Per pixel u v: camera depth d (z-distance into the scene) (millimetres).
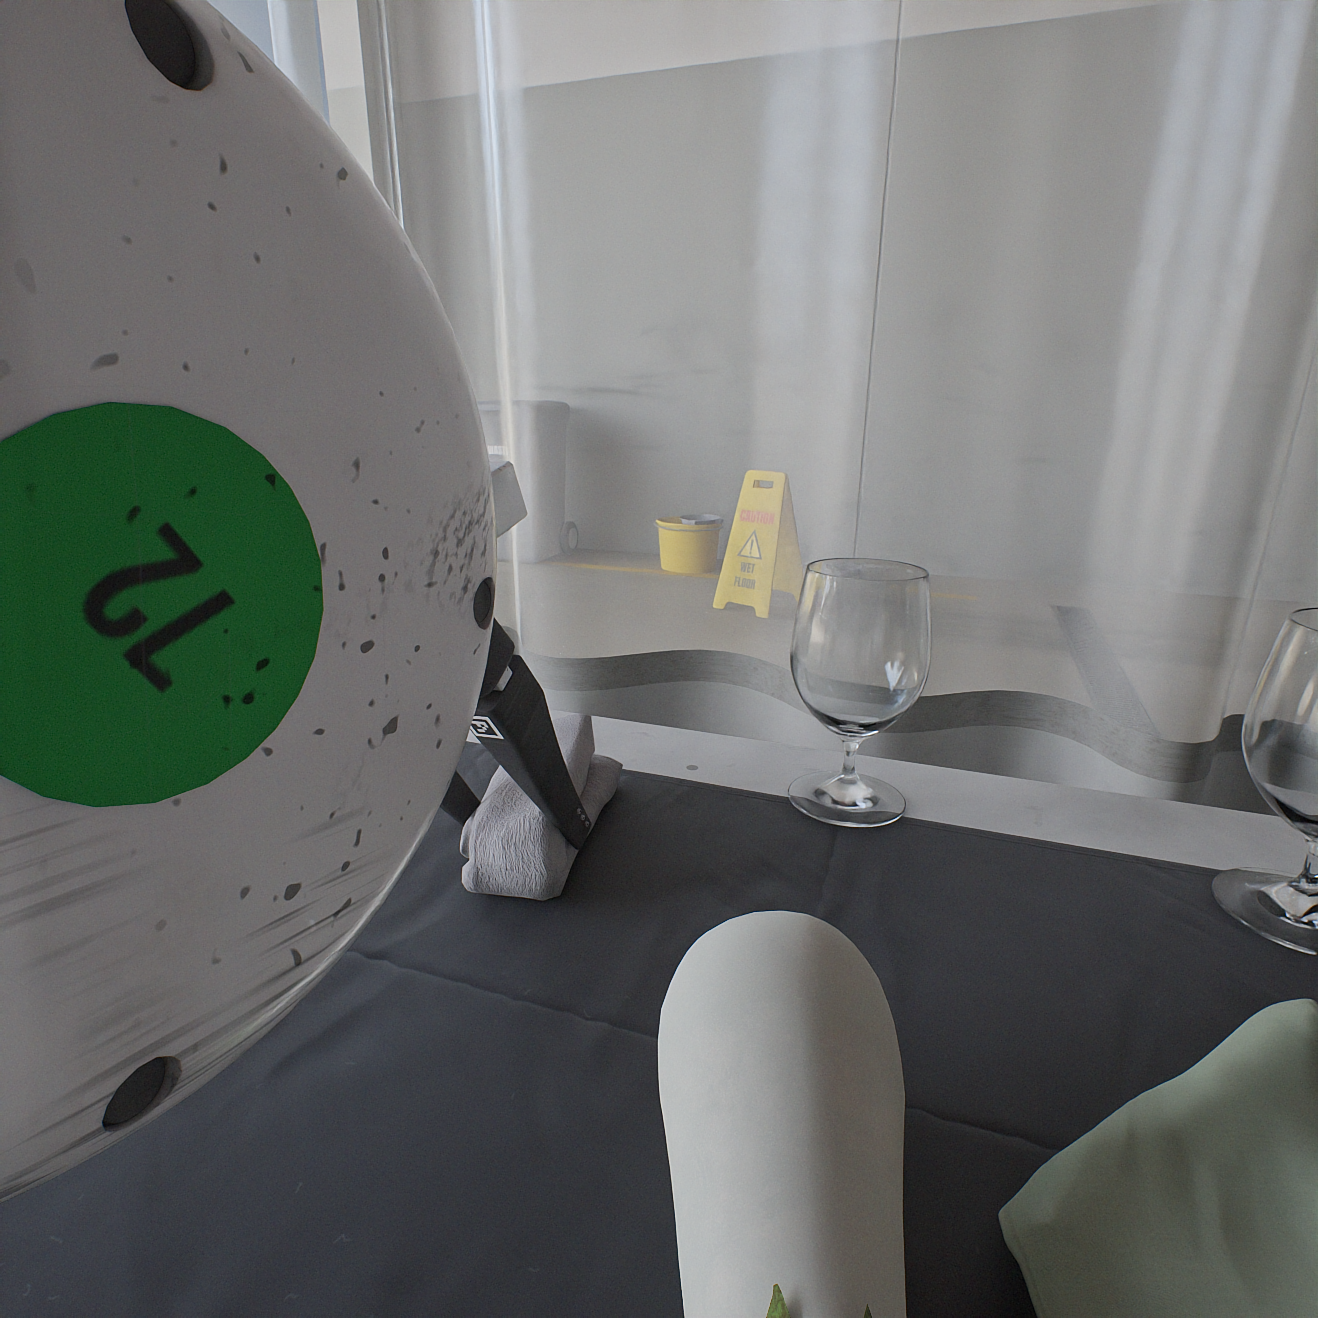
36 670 54
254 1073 300
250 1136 275
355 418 75
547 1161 267
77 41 51
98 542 56
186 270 59
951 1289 229
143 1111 68
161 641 61
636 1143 273
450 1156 268
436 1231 245
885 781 522
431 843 450
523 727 331
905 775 530
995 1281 231
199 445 61
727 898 402
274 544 68
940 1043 314
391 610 82
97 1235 243
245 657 68
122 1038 63
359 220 72
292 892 76
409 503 82
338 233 70
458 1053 309
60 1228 245
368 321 74
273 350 66
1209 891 409
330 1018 326
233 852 70
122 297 55
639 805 491
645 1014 328
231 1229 245
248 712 69
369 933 376
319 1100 289
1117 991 341
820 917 388
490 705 316
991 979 348
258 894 73
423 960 358
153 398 58
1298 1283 209
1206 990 342
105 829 60
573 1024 323
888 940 372
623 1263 236
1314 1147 249
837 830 464
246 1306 225
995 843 451
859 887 411
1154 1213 226
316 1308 224
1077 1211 226
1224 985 345
